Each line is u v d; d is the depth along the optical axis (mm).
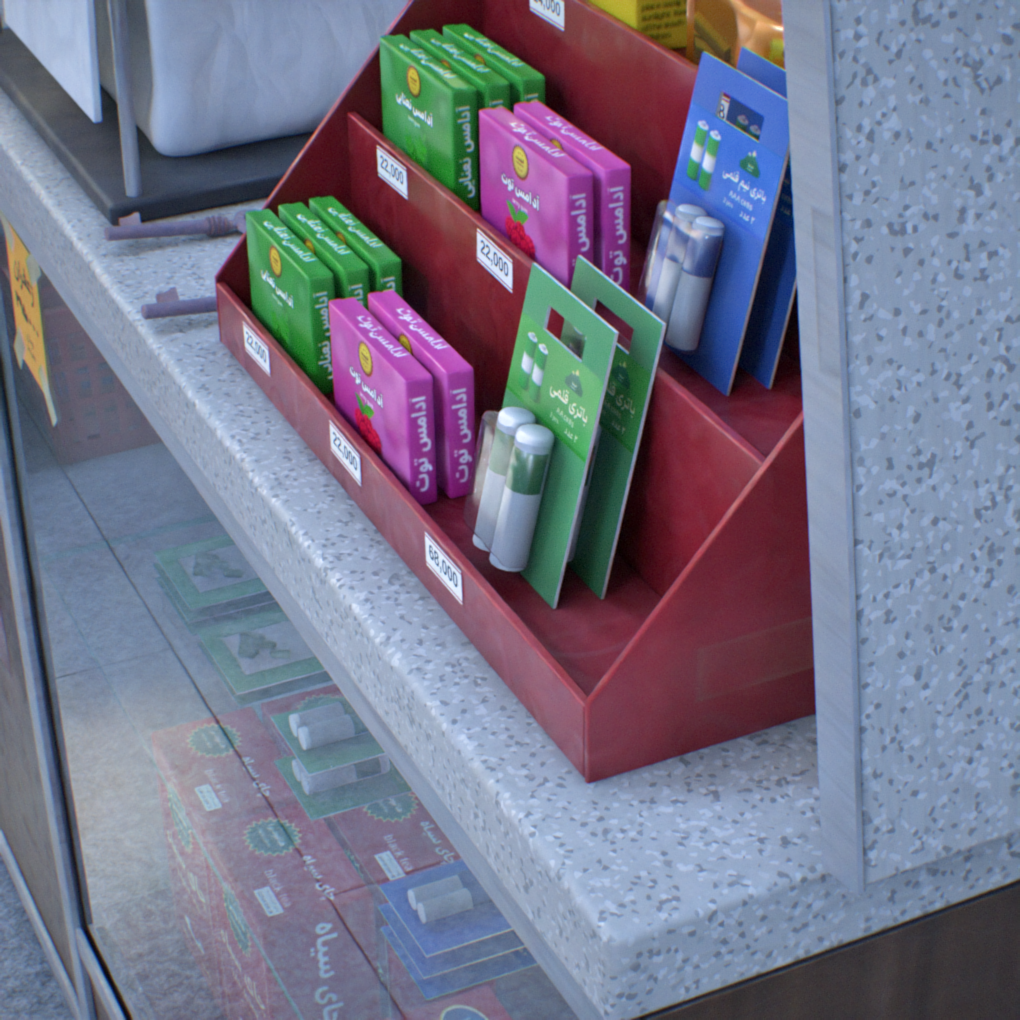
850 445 590
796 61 562
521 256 807
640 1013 653
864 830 632
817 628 623
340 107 934
